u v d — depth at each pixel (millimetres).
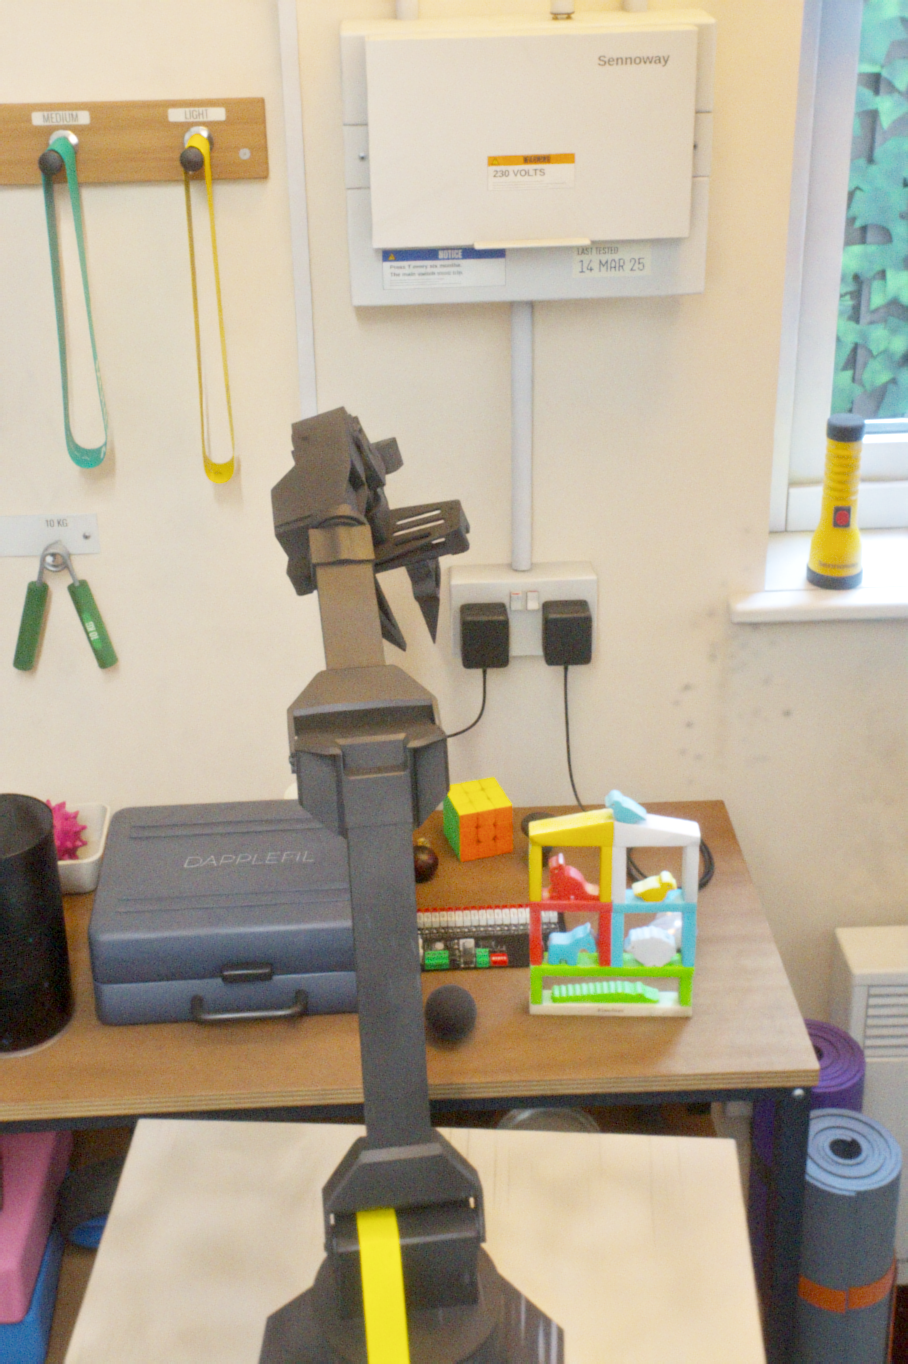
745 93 1592
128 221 1621
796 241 1790
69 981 1535
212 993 1528
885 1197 1651
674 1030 1516
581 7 1557
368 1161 1108
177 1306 1247
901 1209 1996
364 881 1097
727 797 1892
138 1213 1325
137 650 1799
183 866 1588
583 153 1498
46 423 1698
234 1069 1486
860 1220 1652
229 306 1656
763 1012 1535
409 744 1093
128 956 1508
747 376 1700
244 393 1691
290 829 1637
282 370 1683
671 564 1779
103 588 1770
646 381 1699
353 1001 1538
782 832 1912
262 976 1508
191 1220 1317
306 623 1793
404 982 1106
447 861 1752
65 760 1848
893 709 1854
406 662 1814
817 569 1791
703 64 1502
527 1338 1203
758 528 1765
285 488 1315
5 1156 1734
